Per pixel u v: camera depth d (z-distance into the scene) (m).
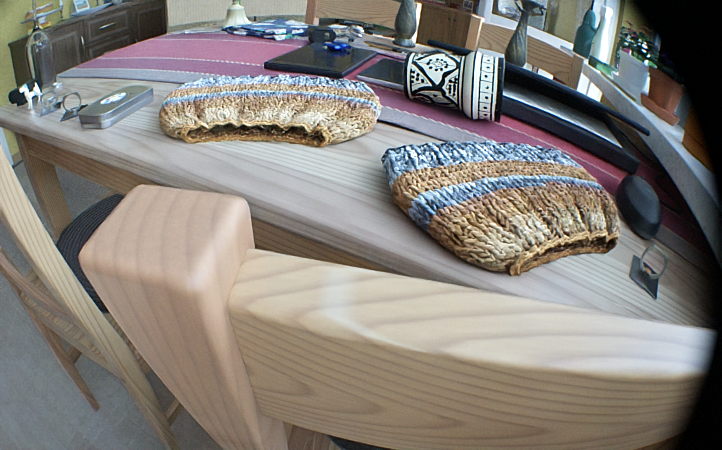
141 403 0.548
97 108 0.351
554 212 0.228
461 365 0.065
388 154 0.267
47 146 0.489
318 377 0.088
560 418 0.075
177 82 0.450
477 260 0.207
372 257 0.236
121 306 0.076
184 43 0.676
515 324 0.065
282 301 0.075
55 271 0.323
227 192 0.267
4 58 1.446
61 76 0.571
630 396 0.060
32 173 0.573
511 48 0.584
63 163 0.488
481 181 0.243
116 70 0.539
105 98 0.375
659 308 0.188
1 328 0.987
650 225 0.239
